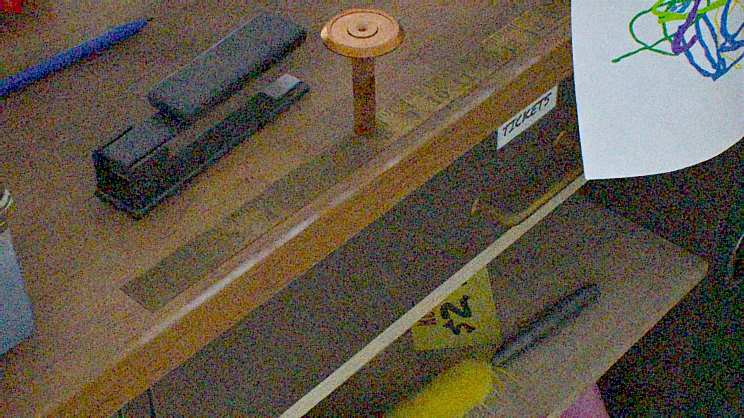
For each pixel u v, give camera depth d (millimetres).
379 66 914
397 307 987
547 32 939
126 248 785
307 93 893
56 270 772
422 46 930
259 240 788
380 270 945
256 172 833
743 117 539
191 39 942
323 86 898
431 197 954
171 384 819
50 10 973
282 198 814
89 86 903
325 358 942
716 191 1405
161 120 815
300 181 825
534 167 1052
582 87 527
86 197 819
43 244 789
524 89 923
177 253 780
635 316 1405
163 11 969
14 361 721
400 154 845
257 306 798
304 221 800
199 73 826
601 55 518
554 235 1499
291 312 884
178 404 834
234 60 835
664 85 516
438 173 947
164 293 756
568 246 1486
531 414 1311
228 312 778
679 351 1567
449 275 1025
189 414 848
